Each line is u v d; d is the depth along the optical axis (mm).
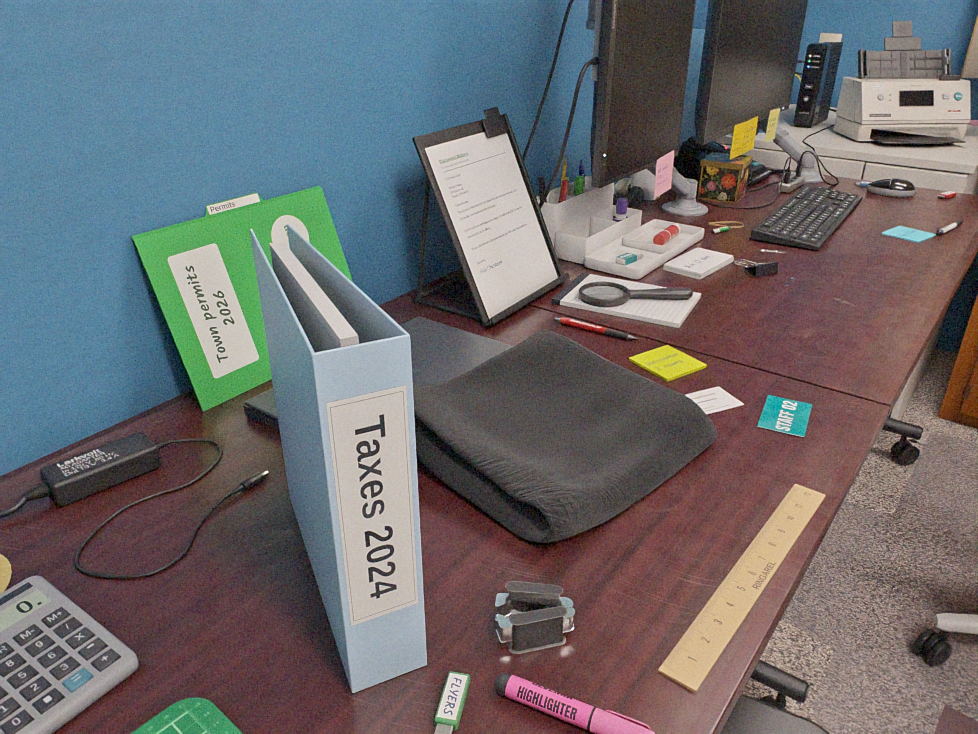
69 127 827
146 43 868
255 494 819
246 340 1020
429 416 841
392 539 545
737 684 602
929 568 1782
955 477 2098
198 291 971
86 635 622
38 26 777
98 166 863
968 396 2279
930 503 1996
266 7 978
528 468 789
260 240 1042
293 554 735
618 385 945
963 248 1528
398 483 526
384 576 557
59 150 825
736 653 629
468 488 796
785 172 2057
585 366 986
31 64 781
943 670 1525
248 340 1022
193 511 793
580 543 749
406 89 1219
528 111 1507
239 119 991
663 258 1441
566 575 709
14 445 874
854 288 1341
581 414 928
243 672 613
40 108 799
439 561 726
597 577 707
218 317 990
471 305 1276
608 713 560
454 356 1059
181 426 940
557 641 637
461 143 1209
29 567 720
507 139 1302
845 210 1726
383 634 582
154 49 877
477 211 1216
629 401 917
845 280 1375
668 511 792
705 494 818
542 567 719
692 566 720
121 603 679
